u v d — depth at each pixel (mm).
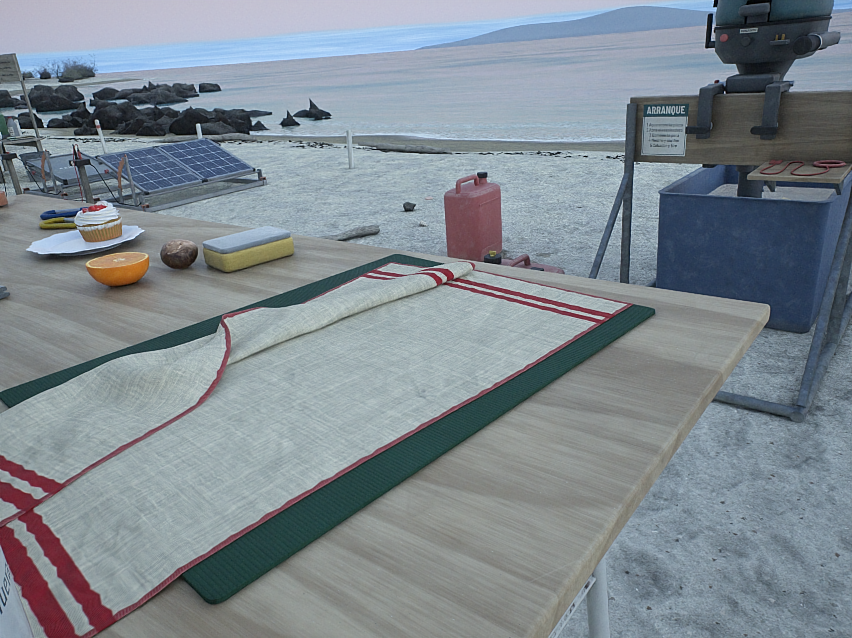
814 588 1279
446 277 734
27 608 339
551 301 668
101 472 442
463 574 338
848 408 1850
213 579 344
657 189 4559
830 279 1895
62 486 431
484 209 3246
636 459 419
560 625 716
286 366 572
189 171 5518
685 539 1421
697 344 564
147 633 319
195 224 1137
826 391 1939
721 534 1428
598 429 453
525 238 3675
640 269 3052
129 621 327
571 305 654
